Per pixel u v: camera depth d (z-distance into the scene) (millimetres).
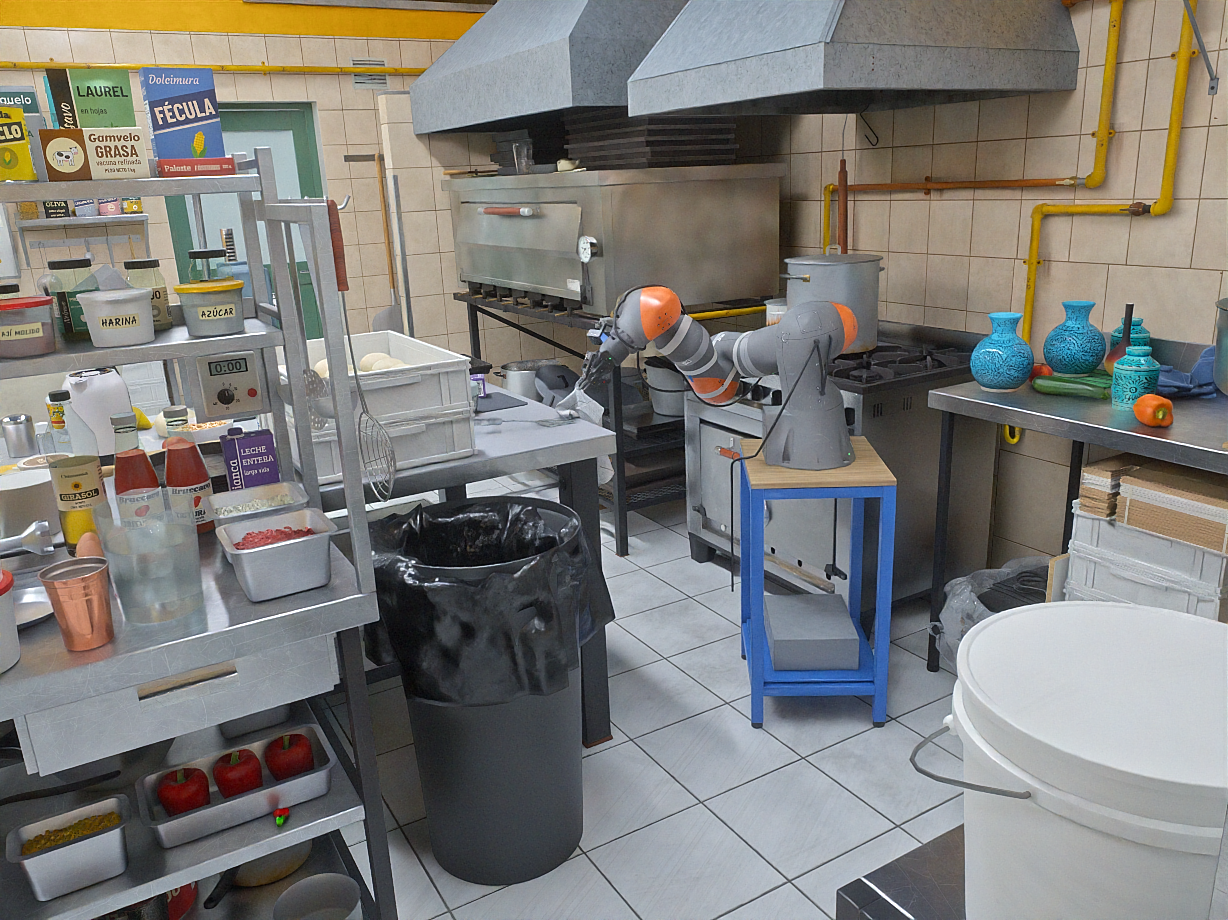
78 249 5195
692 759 2607
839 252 3342
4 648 1352
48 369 1544
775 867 2190
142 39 5122
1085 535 2539
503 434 2494
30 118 1606
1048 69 2909
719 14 3006
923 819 2326
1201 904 638
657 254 3773
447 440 2249
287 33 5477
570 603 2041
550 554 1959
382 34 5742
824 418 2591
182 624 1483
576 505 2473
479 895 2146
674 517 4453
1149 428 2278
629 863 2223
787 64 2588
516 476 5183
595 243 3638
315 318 6087
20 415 2477
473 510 2293
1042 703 703
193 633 1451
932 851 920
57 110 1647
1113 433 2290
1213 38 2631
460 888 2170
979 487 3304
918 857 913
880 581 2578
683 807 2412
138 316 1615
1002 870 731
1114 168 2938
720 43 2895
